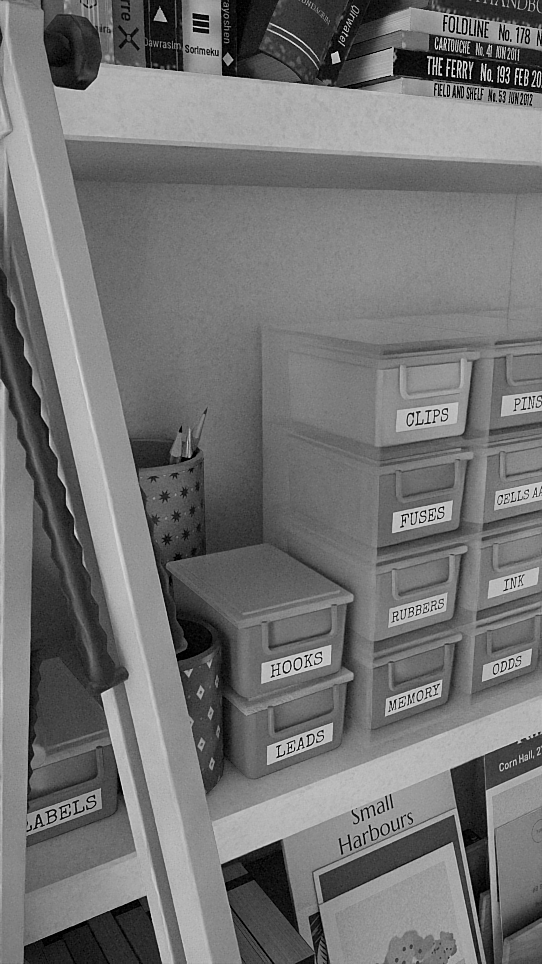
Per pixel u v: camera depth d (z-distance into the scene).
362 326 0.646
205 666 0.394
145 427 0.572
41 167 0.206
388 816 0.613
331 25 0.342
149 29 0.316
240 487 0.622
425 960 0.610
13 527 0.251
